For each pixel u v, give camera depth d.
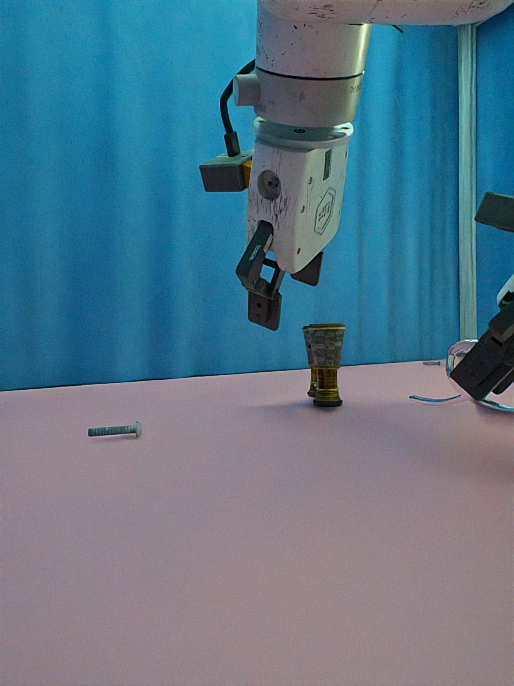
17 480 0.204
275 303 0.379
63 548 0.136
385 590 0.110
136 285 0.695
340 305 0.962
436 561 0.124
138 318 0.700
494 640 0.093
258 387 0.563
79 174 0.653
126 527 0.150
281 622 0.099
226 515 0.158
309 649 0.090
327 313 0.946
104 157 0.665
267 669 0.085
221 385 0.595
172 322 0.715
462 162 1.148
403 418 0.336
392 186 1.030
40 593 0.113
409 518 0.153
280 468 0.213
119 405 0.431
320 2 0.194
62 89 0.642
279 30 0.261
